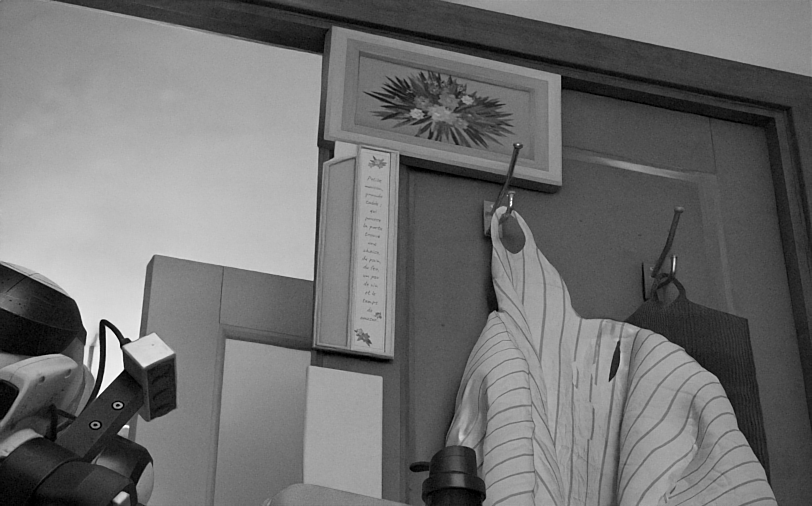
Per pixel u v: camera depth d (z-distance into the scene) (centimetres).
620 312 232.1
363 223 223.6
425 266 227.1
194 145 324.6
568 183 242.4
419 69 241.4
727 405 206.0
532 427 191.5
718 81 255.5
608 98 253.1
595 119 249.9
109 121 318.5
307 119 317.6
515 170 236.5
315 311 214.5
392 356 213.9
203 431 274.9
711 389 207.3
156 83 309.0
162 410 133.6
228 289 291.5
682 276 238.9
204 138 322.7
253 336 288.7
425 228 230.7
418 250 228.4
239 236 350.4
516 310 217.8
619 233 240.0
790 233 245.3
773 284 241.9
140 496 172.8
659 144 250.8
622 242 239.2
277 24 239.9
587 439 213.8
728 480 195.1
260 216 344.3
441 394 216.3
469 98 241.7
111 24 295.6
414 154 232.7
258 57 302.8
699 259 241.9
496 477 186.0
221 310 288.7
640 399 210.0
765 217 248.8
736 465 196.8
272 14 239.1
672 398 208.5
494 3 253.0
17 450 124.2
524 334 215.2
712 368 223.3
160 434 272.2
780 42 266.7
